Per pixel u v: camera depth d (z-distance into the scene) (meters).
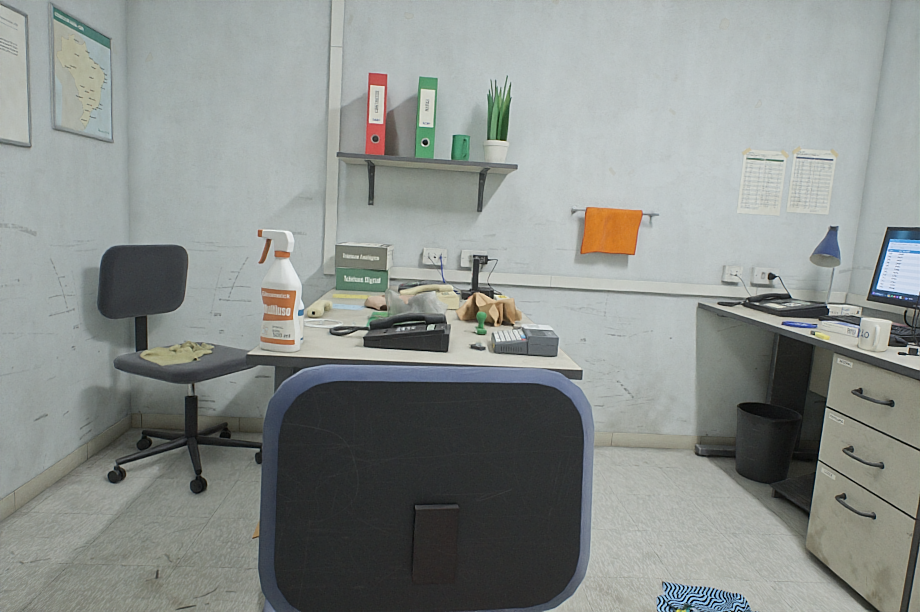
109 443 2.701
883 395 1.789
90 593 1.675
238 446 2.565
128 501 2.198
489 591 0.736
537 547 0.746
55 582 1.713
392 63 2.755
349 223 2.843
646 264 2.948
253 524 2.092
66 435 2.377
